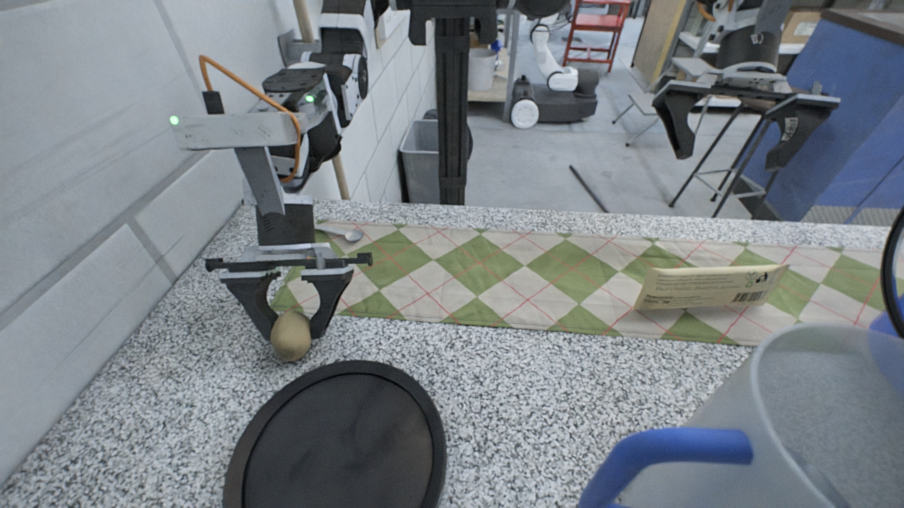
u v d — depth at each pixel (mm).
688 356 400
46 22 334
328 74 449
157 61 448
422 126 1933
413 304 455
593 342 414
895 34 1382
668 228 558
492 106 3216
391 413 342
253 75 633
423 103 2386
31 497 310
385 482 301
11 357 324
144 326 436
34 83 328
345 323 436
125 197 418
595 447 334
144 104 435
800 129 406
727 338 414
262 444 323
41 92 333
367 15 564
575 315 440
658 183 2305
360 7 542
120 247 416
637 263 503
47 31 335
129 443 340
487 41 634
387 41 1451
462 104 734
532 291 467
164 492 312
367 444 322
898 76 1367
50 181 345
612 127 2890
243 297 388
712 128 2859
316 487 299
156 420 356
